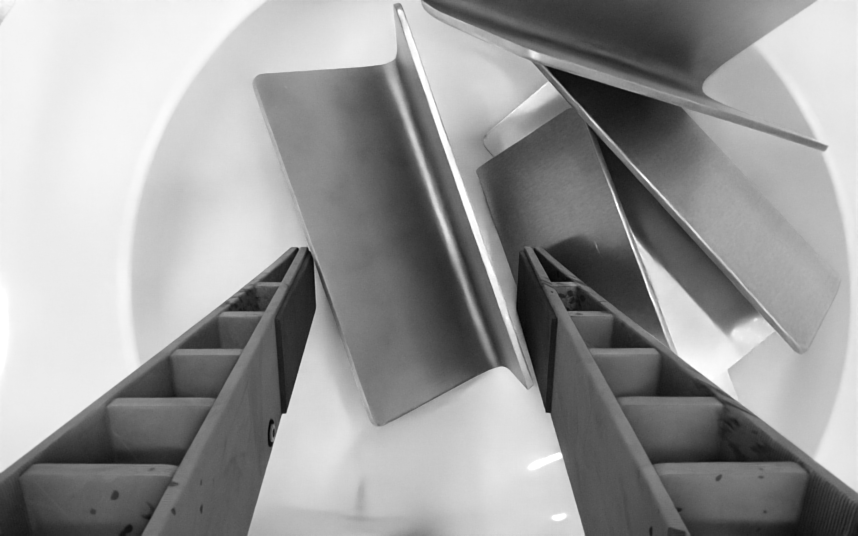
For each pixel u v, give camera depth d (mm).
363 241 162
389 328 162
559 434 122
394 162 174
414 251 172
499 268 182
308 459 168
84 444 89
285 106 157
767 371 175
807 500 79
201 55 152
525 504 175
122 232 146
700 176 154
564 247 159
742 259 143
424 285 171
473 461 176
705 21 156
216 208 167
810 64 166
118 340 144
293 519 159
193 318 162
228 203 169
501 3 143
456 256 178
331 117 165
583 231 154
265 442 116
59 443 84
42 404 139
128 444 95
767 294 141
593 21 152
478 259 147
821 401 163
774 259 150
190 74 151
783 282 147
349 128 167
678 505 80
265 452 116
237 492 98
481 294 171
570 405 113
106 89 147
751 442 88
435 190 178
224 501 91
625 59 163
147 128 149
